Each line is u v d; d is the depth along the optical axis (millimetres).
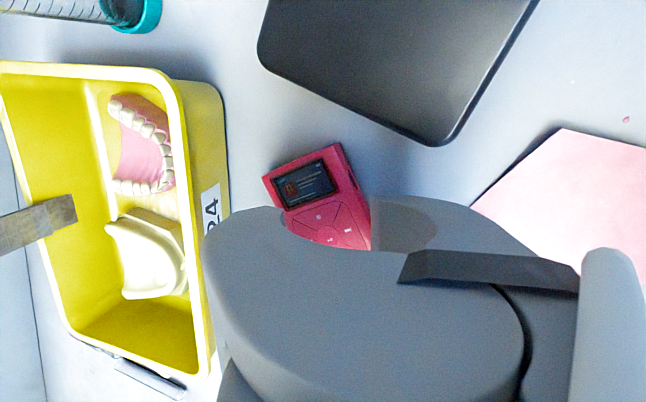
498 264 71
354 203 183
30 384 395
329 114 185
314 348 53
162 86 152
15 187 299
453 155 170
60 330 360
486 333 54
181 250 234
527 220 167
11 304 336
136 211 246
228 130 209
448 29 143
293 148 199
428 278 70
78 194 239
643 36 132
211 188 197
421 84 153
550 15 140
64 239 236
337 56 161
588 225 159
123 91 221
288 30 165
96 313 263
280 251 86
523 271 67
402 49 151
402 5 145
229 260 83
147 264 248
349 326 58
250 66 191
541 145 151
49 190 222
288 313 62
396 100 159
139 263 250
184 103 164
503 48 139
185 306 269
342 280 71
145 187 215
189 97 168
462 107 151
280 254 84
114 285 278
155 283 245
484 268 69
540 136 155
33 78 200
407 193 185
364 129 181
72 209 237
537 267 69
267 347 54
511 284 63
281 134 198
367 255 81
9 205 300
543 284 62
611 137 146
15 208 306
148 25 195
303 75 170
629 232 154
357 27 154
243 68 192
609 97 142
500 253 78
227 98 202
